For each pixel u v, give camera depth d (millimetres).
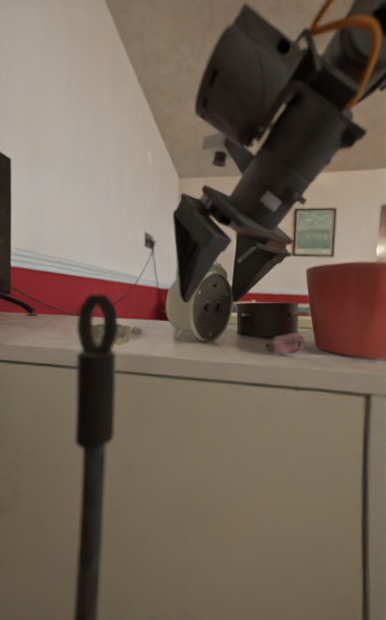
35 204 778
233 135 219
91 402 166
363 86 206
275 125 213
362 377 199
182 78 1494
